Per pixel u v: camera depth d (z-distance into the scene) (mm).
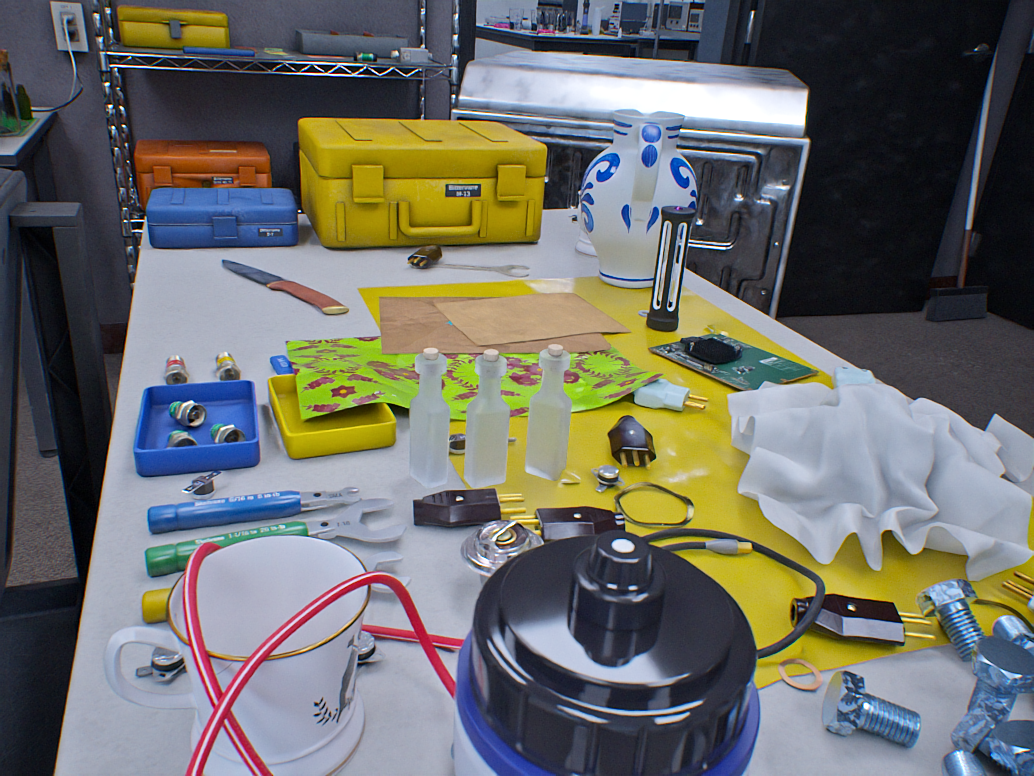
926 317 3502
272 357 852
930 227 3429
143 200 2283
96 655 480
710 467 710
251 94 2552
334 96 2629
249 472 665
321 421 743
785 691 486
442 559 578
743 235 1829
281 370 824
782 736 456
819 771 437
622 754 176
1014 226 3497
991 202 3587
